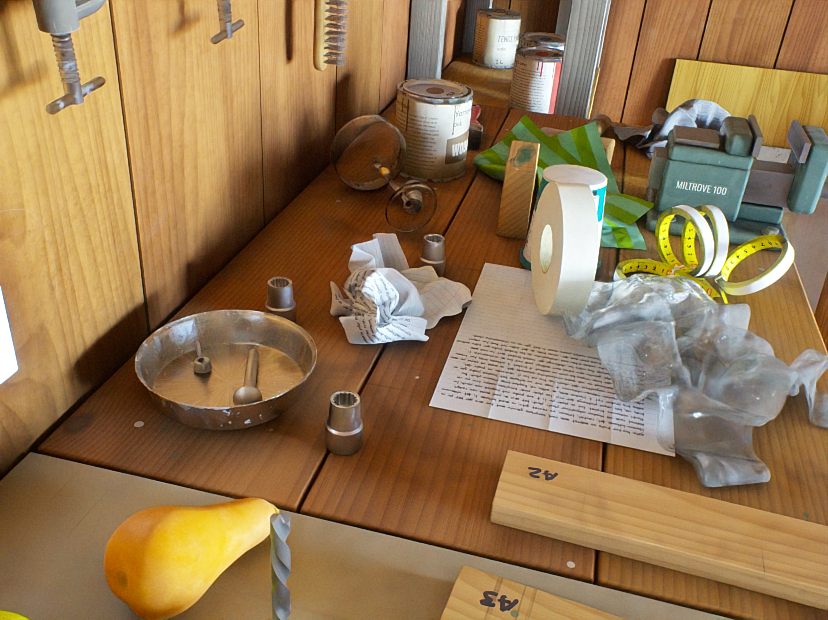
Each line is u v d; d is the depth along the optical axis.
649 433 0.700
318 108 1.148
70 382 0.677
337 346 0.788
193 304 0.839
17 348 0.603
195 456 0.638
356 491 0.616
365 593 0.534
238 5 0.850
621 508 0.592
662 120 1.399
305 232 1.007
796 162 1.050
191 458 0.636
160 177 0.757
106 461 0.627
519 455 0.636
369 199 1.112
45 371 0.641
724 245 0.913
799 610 0.548
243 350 0.750
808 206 1.037
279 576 0.413
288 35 0.996
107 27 0.640
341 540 0.573
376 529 0.588
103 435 0.653
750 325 0.878
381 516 0.595
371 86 1.390
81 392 0.695
